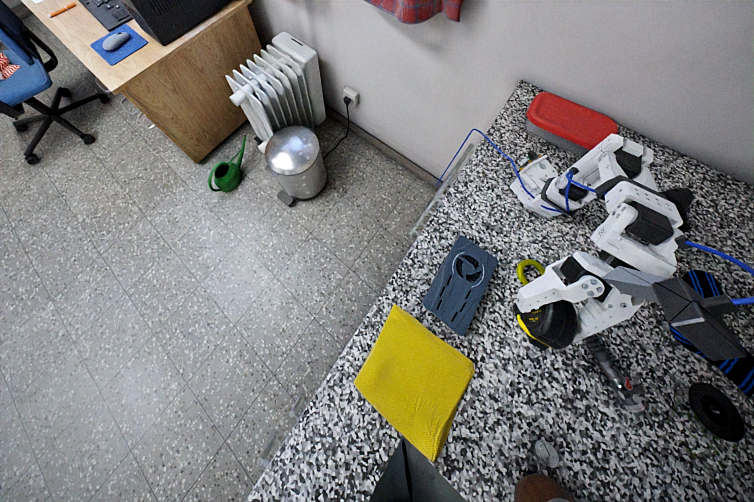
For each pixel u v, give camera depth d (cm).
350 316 129.9
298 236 149.3
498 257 58.7
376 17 102.9
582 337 34.7
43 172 177.7
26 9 261.6
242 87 124.6
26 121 188.1
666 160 67.3
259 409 115.3
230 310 133.7
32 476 109.1
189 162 175.5
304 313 131.5
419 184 160.1
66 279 144.8
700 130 62.9
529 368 49.5
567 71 72.8
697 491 41.5
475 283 54.3
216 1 129.8
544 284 35.3
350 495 43.2
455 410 47.0
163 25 117.4
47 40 244.5
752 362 48.0
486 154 70.7
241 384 119.7
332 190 161.1
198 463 108.4
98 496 105.5
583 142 64.0
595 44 64.9
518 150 70.8
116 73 116.5
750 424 44.6
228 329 129.9
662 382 47.7
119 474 108.1
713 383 47.3
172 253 148.4
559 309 34.2
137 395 119.7
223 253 147.0
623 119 71.8
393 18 98.1
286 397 116.7
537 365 49.7
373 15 103.2
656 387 47.4
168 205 162.0
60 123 184.0
